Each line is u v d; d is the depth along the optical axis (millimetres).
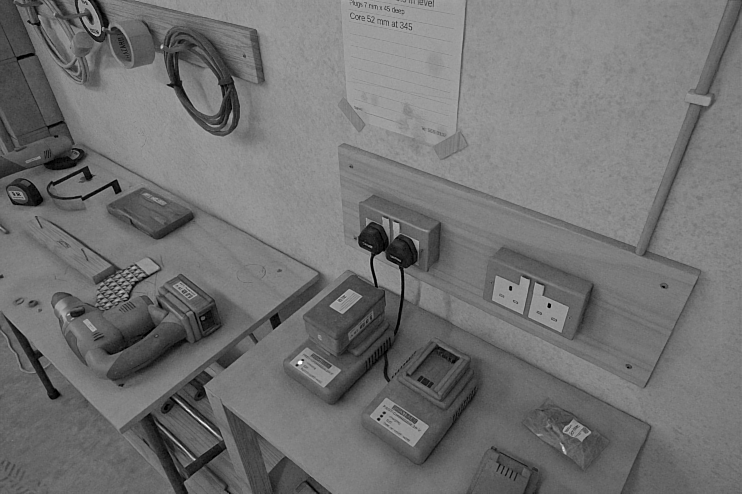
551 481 737
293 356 877
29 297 1142
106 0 1152
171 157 1381
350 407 842
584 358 801
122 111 1427
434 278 928
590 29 576
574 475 743
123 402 920
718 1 493
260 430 815
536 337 868
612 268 690
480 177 773
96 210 1406
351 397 857
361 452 780
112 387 946
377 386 872
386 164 859
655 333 699
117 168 1586
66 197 1379
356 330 841
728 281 620
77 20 1285
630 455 764
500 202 760
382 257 993
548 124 663
